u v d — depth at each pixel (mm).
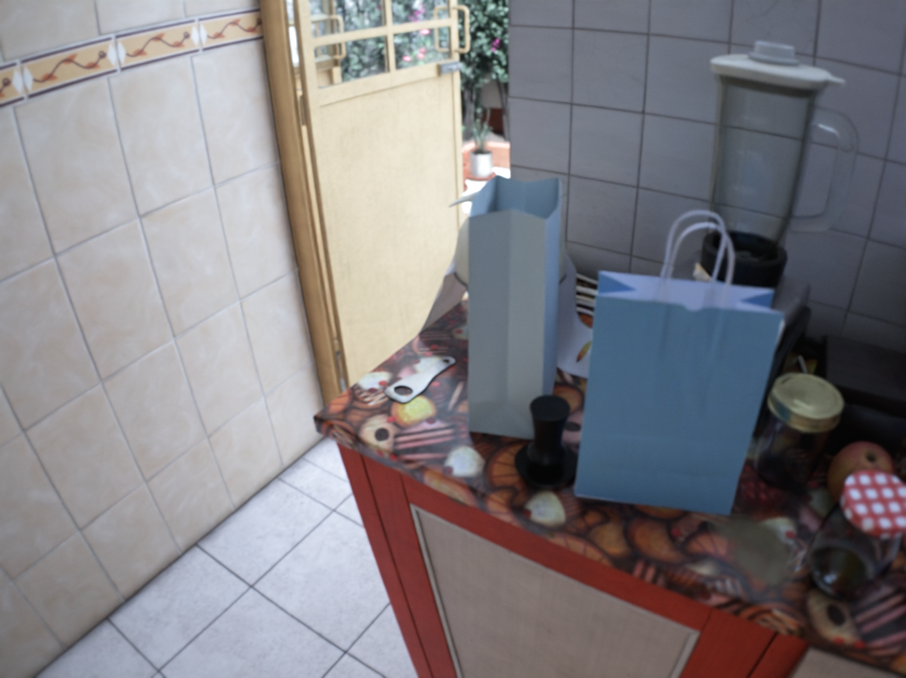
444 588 761
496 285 571
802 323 662
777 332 454
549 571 613
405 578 796
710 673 550
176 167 1218
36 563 1123
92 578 1262
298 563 1490
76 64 955
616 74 798
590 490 568
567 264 755
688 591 490
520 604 681
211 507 1560
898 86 597
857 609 432
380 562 814
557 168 920
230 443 1568
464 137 4379
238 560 1494
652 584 535
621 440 535
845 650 420
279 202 1497
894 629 407
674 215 850
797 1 619
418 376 745
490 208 633
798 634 440
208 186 1303
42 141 948
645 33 749
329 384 1803
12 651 1083
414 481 668
